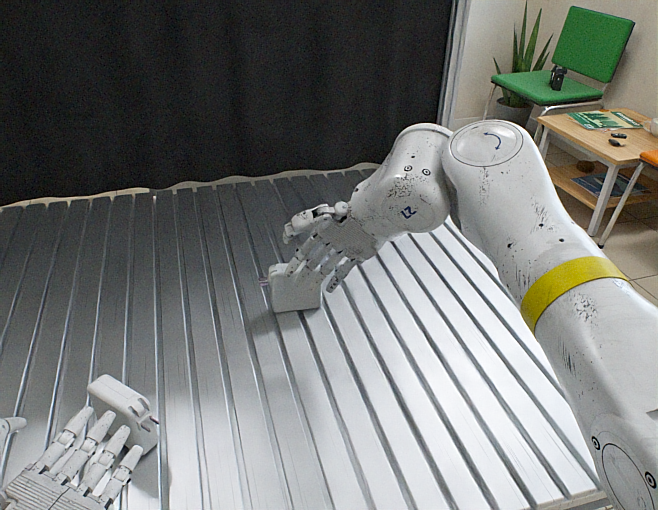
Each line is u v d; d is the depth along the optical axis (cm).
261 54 111.5
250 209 113.6
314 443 66.2
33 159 111.0
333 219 64.7
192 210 112.8
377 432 69.0
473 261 99.3
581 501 62.6
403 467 63.5
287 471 62.8
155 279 94.8
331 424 68.4
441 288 92.3
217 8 105.4
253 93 115.1
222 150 121.8
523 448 66.0
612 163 227.7
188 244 102.1
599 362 34.7
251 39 109.0
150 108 110.2
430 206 52.0
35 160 111.2
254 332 82.3
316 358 79.7
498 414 70.3
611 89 290.2
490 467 63.8
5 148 108.0
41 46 99.2
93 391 62.0
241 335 81.7
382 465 63.7
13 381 73.2
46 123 106.8
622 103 284.8
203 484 62.5
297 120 122.6
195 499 59.7
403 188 51.4
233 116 118.3
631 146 234.0
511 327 84.5
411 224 55.1
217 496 60.0
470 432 67.8
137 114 110.5
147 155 115.5
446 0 114.6
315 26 111.3
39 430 66.8
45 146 109.3
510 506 59.8
